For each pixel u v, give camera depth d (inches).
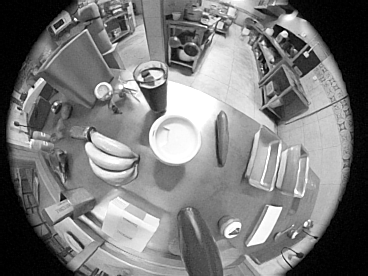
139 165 10.33
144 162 10.45
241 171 10.88
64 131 10.18
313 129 21.88
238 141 11.74
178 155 6.42
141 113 11.70
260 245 7.49
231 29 102.52
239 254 7.28
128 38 70.23
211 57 64.77
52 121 10.21
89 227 6.53
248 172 9.89
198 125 11.81
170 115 6.27
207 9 32.13
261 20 69.44
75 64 5.28
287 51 29.63
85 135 8.67
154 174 10.24
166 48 44.79
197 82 56.15
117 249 6.20
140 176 10.07
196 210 8.58
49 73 2.68
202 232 4.81
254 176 10.79
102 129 10.89
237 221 7.54
